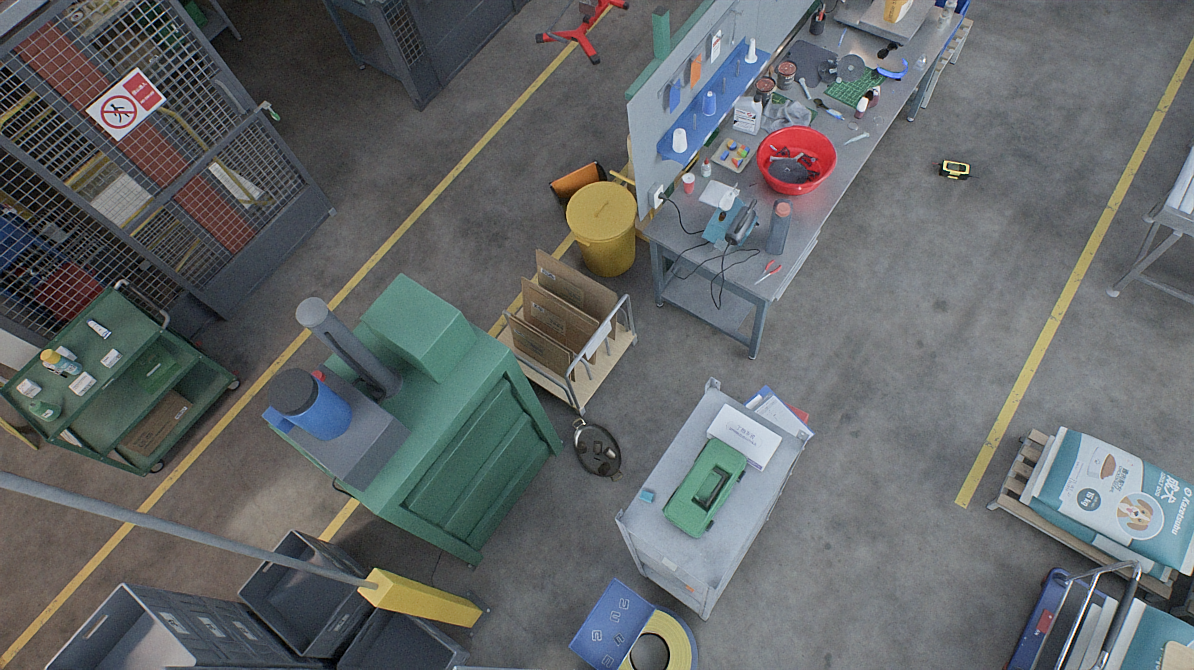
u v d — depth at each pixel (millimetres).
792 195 3722
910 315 4259
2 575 4176
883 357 4162
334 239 4994
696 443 2615
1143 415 3853
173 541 4151
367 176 5216
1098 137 4663
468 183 5082
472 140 5256
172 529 1583
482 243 4838
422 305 2729
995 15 5225
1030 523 3571
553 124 5237
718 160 3852
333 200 5152
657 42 2923
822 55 4119
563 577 3818
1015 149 4693
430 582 3884
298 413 2353
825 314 4324
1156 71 4843
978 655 3443
